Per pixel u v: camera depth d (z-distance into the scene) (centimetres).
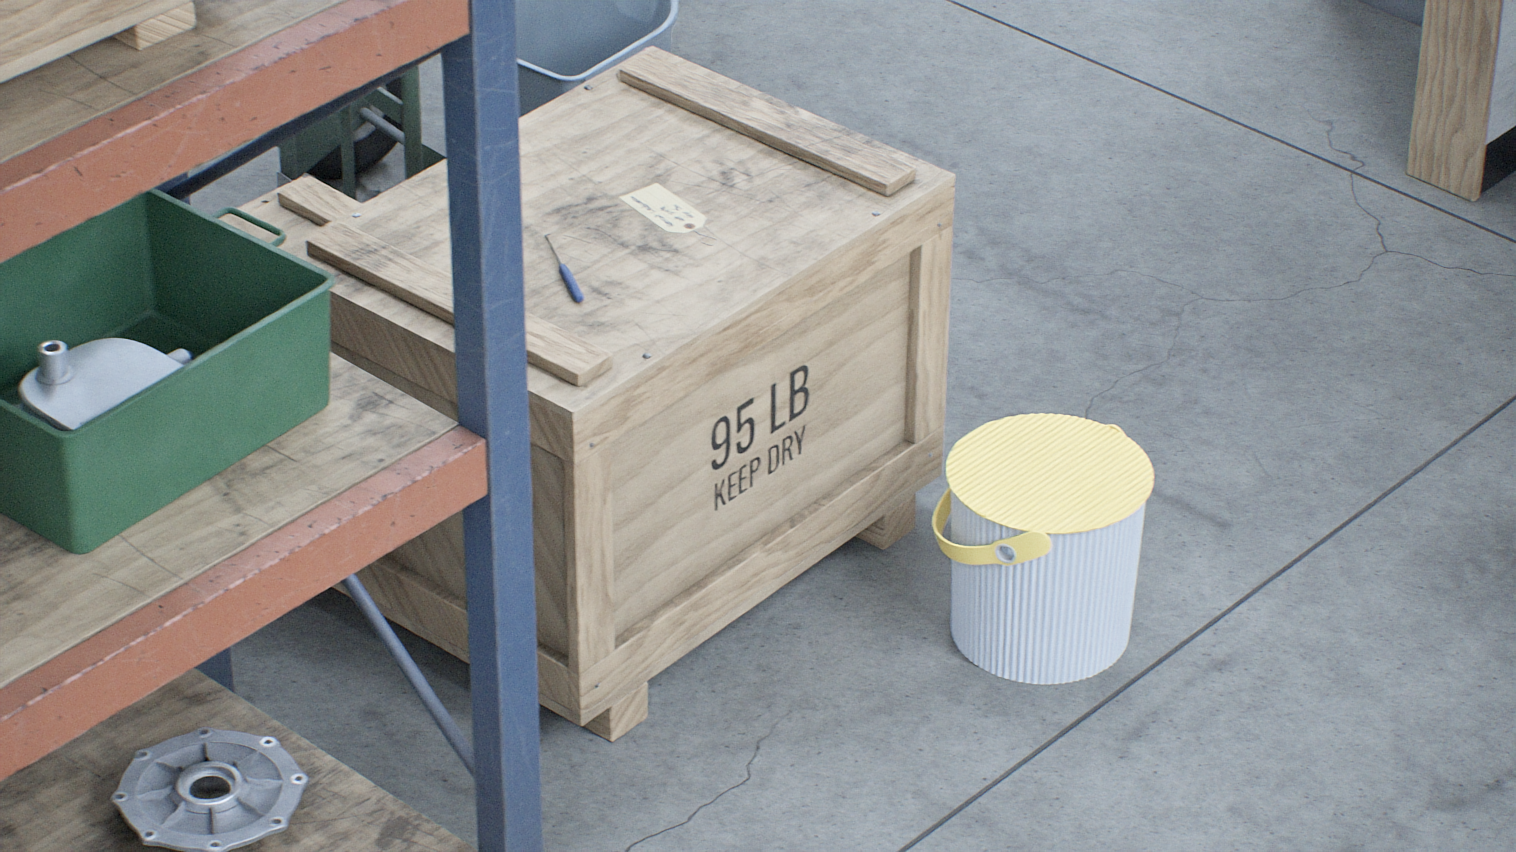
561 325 462.5
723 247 477.2
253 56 360.1
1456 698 488.3
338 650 496.5
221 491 398.2
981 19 637.3
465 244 394.5
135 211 418.5
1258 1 642.9
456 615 481.5
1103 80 620.4
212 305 418.1
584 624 465.9
